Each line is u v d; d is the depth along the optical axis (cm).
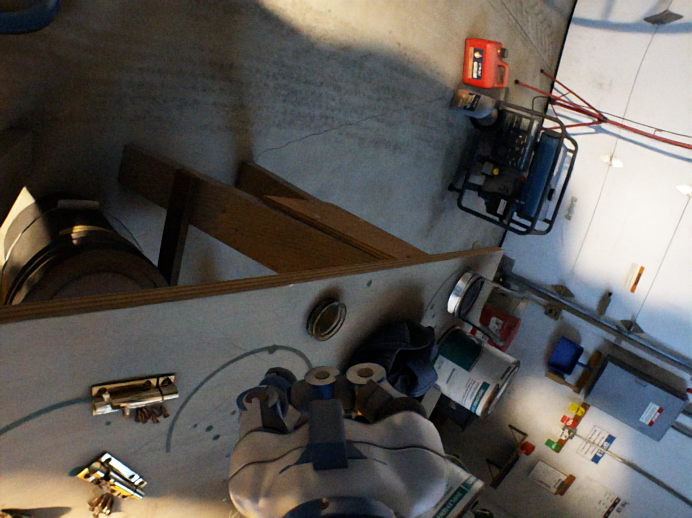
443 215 213.9
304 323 35.2
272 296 30.8
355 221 70.3
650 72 221.4
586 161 257.6
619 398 238.1
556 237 276.1
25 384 17.7
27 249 55.6
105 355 21.3
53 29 60.9
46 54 61.5
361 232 63.6
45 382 18.5
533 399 293.5
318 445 15.1
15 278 50.1
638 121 229.6
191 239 108.4
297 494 14.6
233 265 123.9
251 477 16.4
